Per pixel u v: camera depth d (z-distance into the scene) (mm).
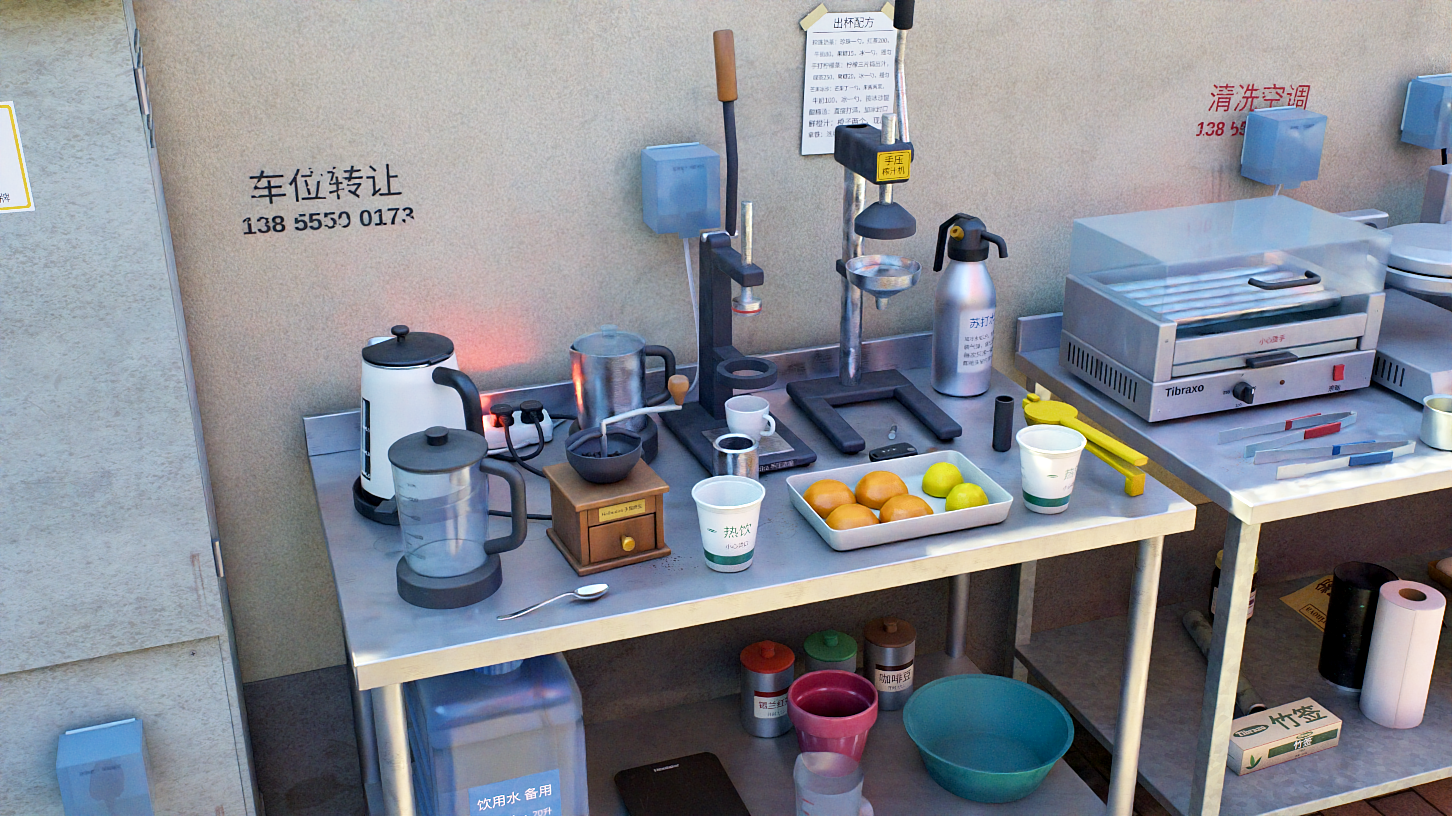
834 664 2395
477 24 2031
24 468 1737
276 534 2203
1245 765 2328
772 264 2318
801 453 2080
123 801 1955
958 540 1880
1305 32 2497
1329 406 2272
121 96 1626
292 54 1965
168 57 1916
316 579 2252
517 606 1738
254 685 2277
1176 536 2814
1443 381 2224
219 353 2077
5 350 1682
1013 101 2357
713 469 1929
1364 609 2486
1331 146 2604
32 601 1798
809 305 2367
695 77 2164
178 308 1841
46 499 1758
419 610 1732
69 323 1694
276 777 2348
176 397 1766
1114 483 2030
